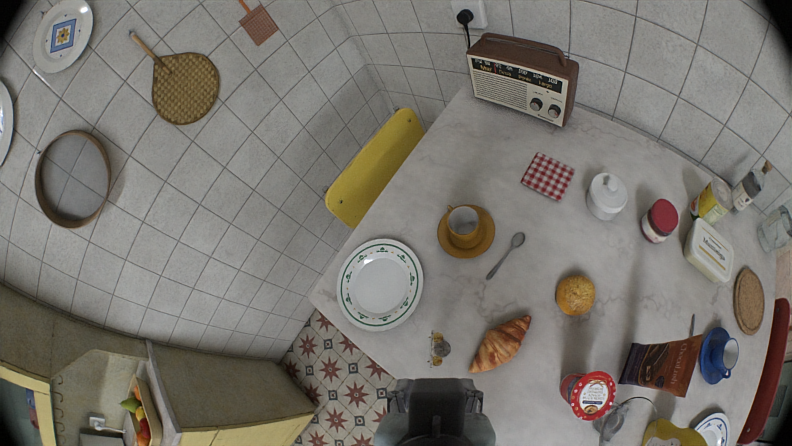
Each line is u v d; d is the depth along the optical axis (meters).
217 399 0.721
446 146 0.625
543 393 0.341
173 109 0.516
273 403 0.952
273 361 1.325
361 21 0.752
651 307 0.312
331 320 0.539
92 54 0.239
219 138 0.684
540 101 0.497
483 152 0.581
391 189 0.628
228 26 0.519
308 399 1.205
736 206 0.233
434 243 0.532
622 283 0.357
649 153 0.414
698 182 0.329
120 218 0.496
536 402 0.339
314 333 1.380
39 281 0.254
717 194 0.232
